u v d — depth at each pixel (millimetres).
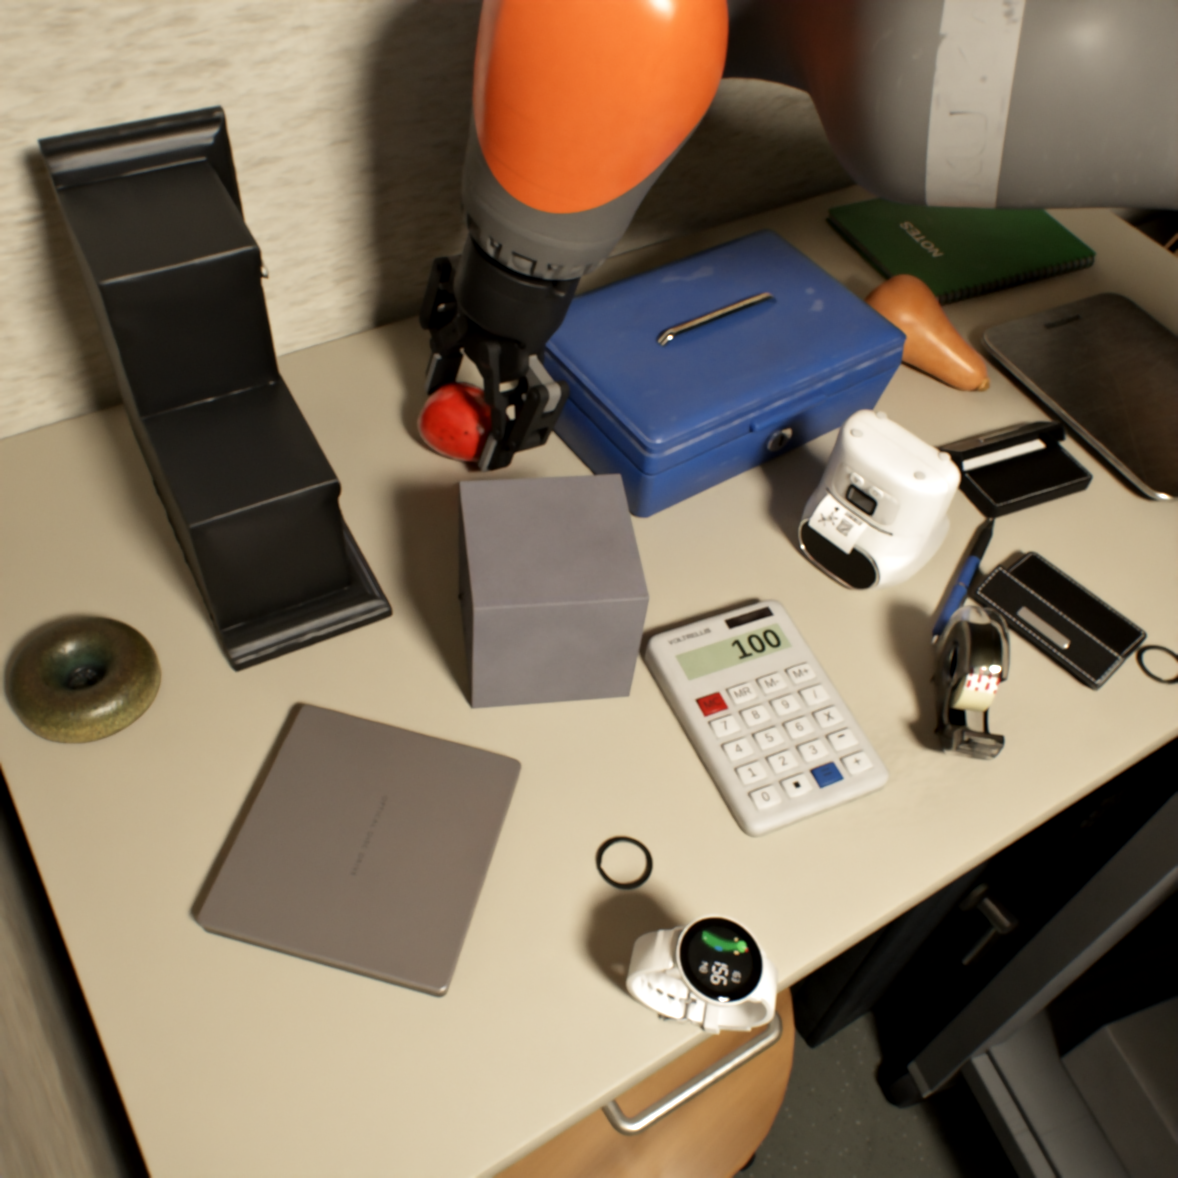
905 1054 1336
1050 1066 1120
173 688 697
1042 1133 1080
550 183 611
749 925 633
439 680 718
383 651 728
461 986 598
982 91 501
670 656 722
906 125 521
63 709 653
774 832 671
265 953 600
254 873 612
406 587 763
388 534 791
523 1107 563
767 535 822
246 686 703
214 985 587
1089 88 492
